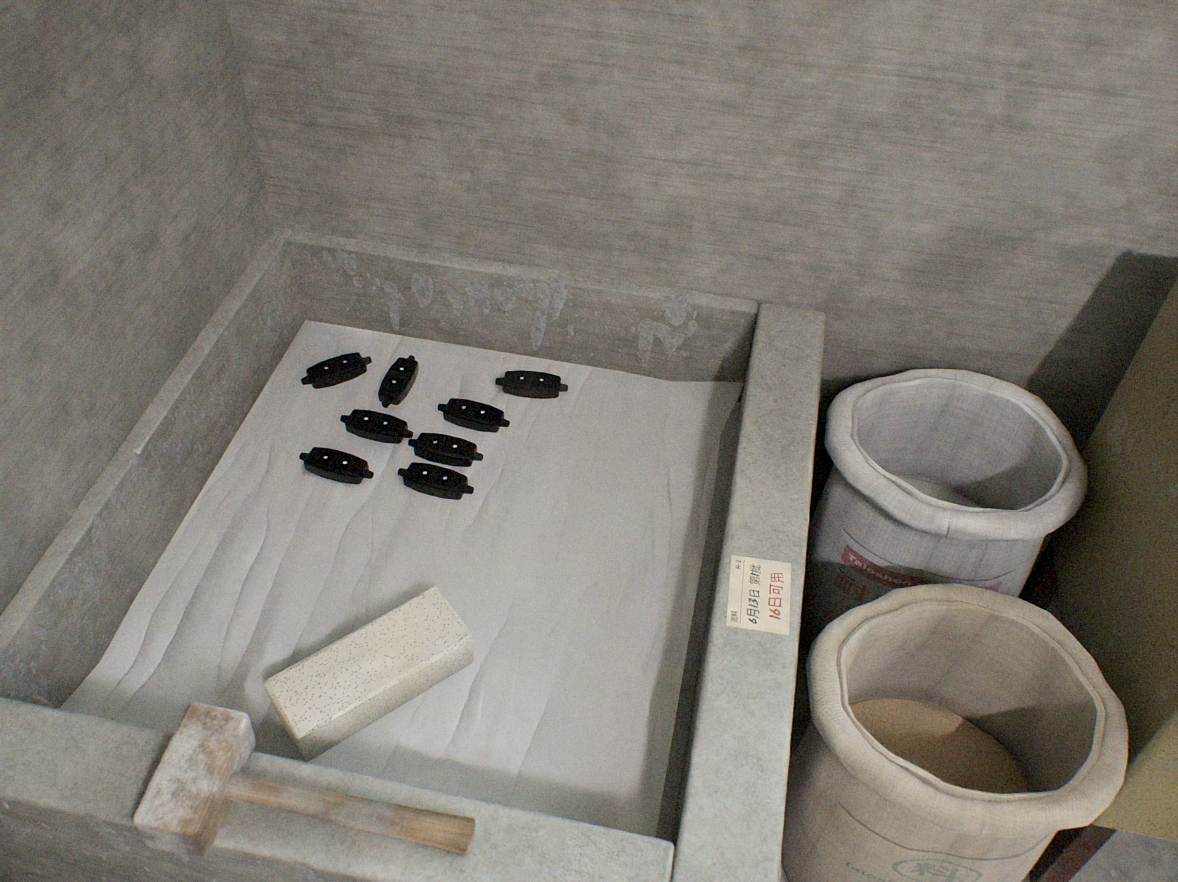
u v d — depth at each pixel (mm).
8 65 1037
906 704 1403
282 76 1476
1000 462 1547
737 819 1030
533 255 1608
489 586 1378
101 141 1202
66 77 1124
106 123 1206
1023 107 1290
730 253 1531
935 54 1267
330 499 1471
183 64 1340
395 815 993
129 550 1354
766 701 1119
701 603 1426
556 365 1672
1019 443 1498
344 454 1496
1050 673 1222
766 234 1496
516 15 1341
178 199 1383
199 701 1303
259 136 1556
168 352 1423
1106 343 1508
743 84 1344
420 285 1656
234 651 1301
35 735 1070
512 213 1561
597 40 1342
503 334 1697
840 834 1225
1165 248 1385
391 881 981
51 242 1146
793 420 1408
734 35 1301
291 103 1504
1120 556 1294
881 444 1593
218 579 1374
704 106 1376
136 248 1307
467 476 1507
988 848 1148
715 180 1451
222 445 1559
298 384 1627
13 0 1029
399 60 1420
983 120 1312
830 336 1601
